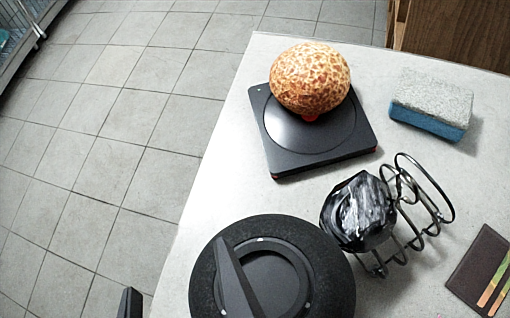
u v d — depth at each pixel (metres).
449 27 0.684
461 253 0.375
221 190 0.454
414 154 0.443
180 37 1.922
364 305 0.366
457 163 0.429
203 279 0.260
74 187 1.548
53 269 1.364
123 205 1.472
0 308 1.290
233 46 1.828
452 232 0.389
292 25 1.853
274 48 0.559
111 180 1.539
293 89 0.437
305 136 0.456
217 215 0.439
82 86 1.859
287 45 0.559
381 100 0.488
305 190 0.440
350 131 0.451
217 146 0.486
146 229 1.408
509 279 0.345
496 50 0.683
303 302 0.236
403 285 0.370
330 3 1.911
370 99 0.491
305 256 0.258
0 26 2.009
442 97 0.429
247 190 0.450
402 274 0.376
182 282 0.404
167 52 1.878
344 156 0.442
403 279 0.373
